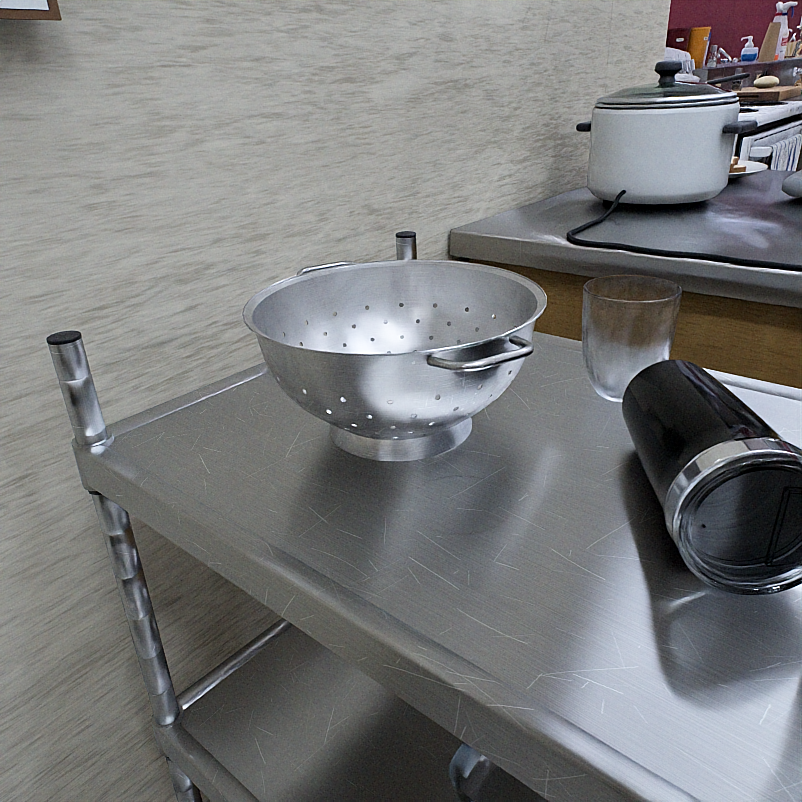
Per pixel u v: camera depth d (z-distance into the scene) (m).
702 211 1.072
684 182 1.060
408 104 0.917
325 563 0.432
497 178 1.117
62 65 0.588
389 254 0.964
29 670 0.707
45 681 0.725
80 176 0.621
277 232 0.805
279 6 0.732
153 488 0.513
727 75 3.439
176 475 0.537
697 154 1.044
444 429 0.531
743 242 0.887
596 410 0.603
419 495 0.496
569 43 1.177
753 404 0.599
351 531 0.461
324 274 0.633
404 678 0.366
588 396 0.629
